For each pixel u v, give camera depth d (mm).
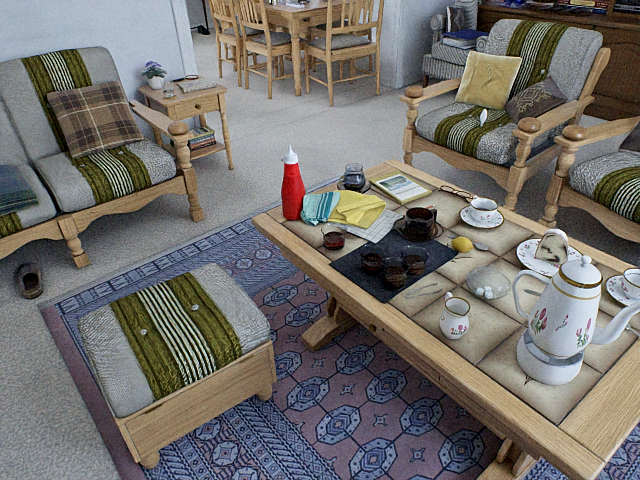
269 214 1648
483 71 2730
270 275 2243
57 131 2484
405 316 1215
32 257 2442
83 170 2259
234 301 1499
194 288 1553
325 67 5192
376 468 1453
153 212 2772
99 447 1551
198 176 3134
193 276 1607
